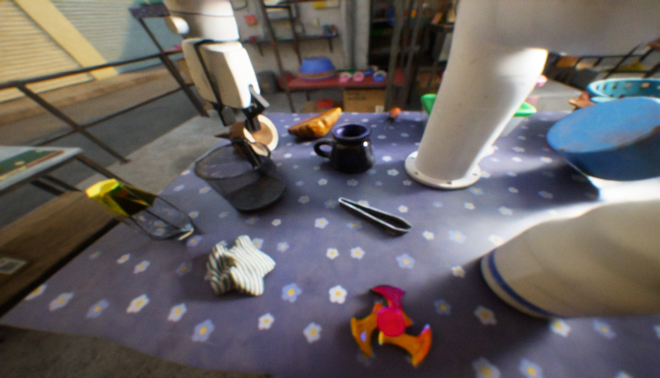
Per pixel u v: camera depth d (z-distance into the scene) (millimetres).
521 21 141
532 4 128
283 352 178
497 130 246
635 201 115
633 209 111
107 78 4667
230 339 188
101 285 237
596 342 169
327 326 191
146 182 1547
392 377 161
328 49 2750
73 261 267
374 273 226
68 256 948
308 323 194
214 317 203
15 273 868
